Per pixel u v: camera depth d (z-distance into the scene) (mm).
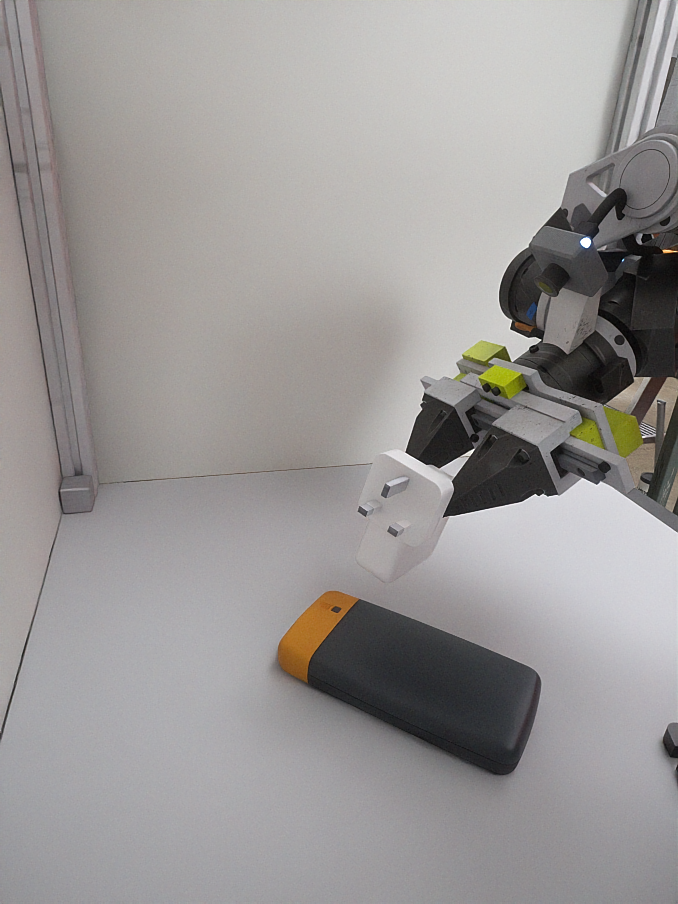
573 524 604
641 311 370
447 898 280
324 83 528
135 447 623
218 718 366
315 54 516
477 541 565
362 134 554
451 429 403
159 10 475
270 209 560
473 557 540
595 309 359
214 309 585
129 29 475
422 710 350
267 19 497
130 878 281
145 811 311
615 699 397
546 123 595
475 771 342
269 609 461
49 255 507
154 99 499
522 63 565
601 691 402
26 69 445
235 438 649
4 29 432
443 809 320
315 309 612
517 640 444
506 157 598
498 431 353
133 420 610
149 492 618
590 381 368
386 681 367
